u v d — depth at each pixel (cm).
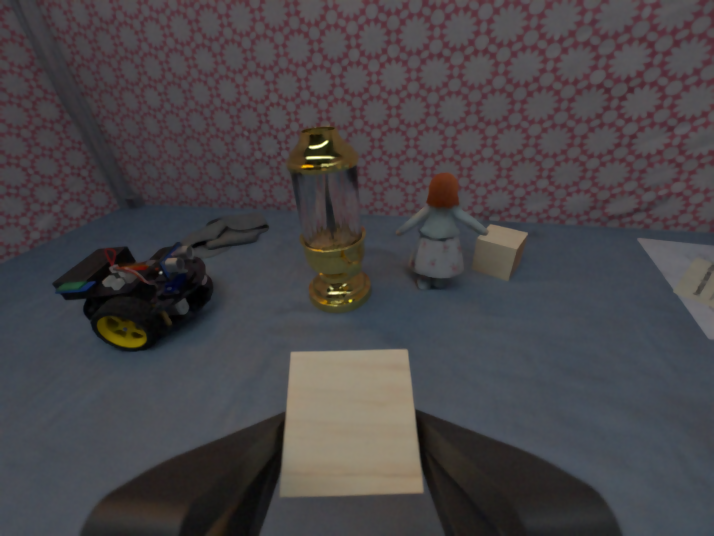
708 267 37.2
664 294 34.0
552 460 21.0
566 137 42.6
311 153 26.4
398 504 19.7
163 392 28.4
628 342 28.9
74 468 23.0
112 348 33.8
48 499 21.3
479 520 8.7
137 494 5.9
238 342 33.1
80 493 21.5
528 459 7.4
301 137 27.2
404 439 10.7
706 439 21.1
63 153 61.8
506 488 6.2
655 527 17.5
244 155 59.2
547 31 36.8
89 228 64.9
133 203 72.3
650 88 37.0
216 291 41.5
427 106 45.4
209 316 37.2
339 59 45.0
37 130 57.3
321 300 36.1
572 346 29.1
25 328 37.9
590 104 39.7
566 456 21.2
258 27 45.5
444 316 34.0
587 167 44.0
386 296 37.7
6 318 40.0
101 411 27.1
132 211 71.7
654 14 33.3
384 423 11.0
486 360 28.6
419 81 43.8
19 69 53.7
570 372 26.8
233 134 57.2
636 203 44.8
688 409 23.1
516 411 24.2
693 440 21.2
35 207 58.3
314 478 10.1
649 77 36.4
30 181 57.1
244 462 8.0
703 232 44.3
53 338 35.9
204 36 48.4
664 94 36.9
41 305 41.9
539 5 35.6
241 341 33.2
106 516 5.5
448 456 8.8
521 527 5.5
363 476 10.1
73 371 31.3
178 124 59.3
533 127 43.1
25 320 39.3
